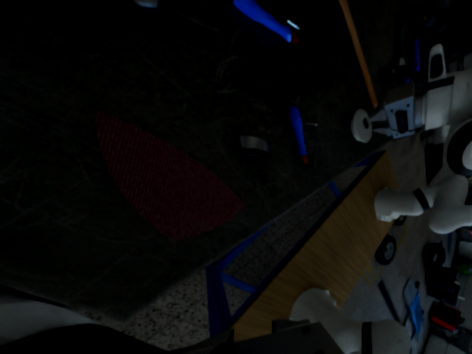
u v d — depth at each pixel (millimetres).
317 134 334
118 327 681
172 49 180
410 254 3250
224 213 243
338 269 660
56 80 139
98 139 157
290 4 256
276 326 148
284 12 252
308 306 501
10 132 130
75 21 140
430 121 329
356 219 686
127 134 169
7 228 136
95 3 145
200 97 203
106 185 166
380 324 403
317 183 356
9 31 123
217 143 223
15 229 138
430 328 6934
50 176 145
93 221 164
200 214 223
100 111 156
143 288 197
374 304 2456
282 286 482
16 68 127
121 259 181
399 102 314
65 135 146
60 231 153
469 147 267
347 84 367
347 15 320
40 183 142
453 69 1294
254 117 248
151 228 193
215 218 236
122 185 172
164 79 180
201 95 203
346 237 660
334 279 653
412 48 534
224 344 105
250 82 237
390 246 2353
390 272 2679
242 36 221
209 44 200
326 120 344
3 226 134
